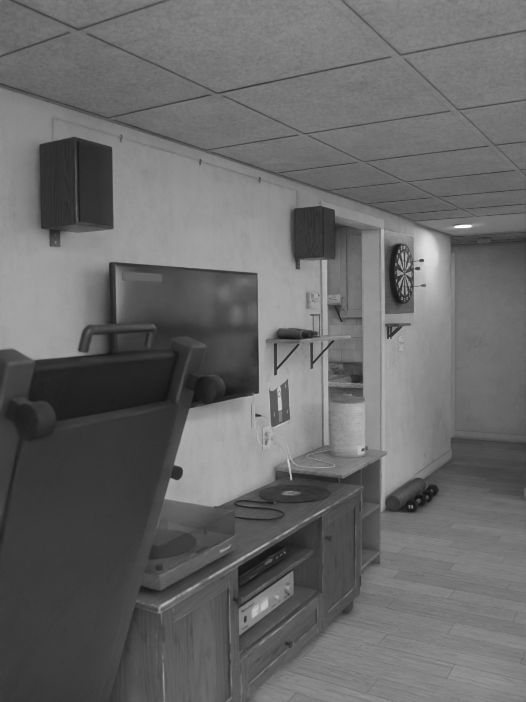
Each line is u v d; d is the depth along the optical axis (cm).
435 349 604.0
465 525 451.4
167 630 197.7
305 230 357.6
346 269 539.8
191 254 288.2
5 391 119.1
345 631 304.5
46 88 206.5
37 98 214.9
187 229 285.5
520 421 720.6
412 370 543.1
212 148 289.7
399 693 252.5
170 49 177.9
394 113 240.3
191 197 287.5
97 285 240.8
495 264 725.3
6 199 206.3
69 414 139.0
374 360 482.2
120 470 155.5
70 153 205.7
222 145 284.7
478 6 153.1
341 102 226.9
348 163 323.4
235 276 298.6
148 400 160.4
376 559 386.2
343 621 314.6
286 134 268.2
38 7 150.4
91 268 238.1
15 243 209.6
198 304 275.4
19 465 127.3
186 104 226.7
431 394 595.9
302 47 178.1
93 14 155.1
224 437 312.1
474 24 163.2
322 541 288.1
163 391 164.3
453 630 302.4
